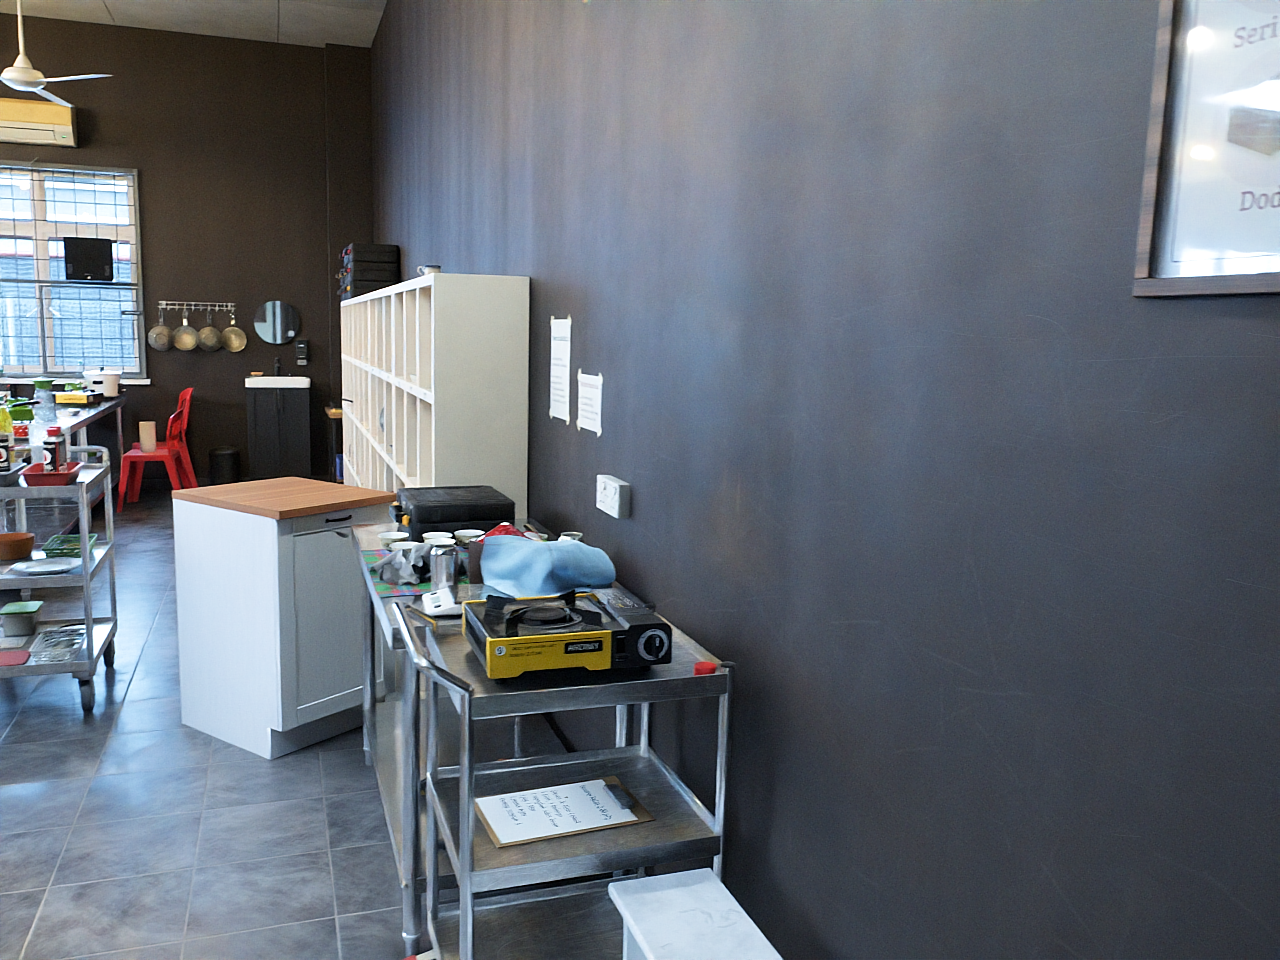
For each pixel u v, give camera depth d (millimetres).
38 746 3481
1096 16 1086
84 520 3642
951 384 1335
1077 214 1119
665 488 2330
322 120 8768
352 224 8808
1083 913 1136
